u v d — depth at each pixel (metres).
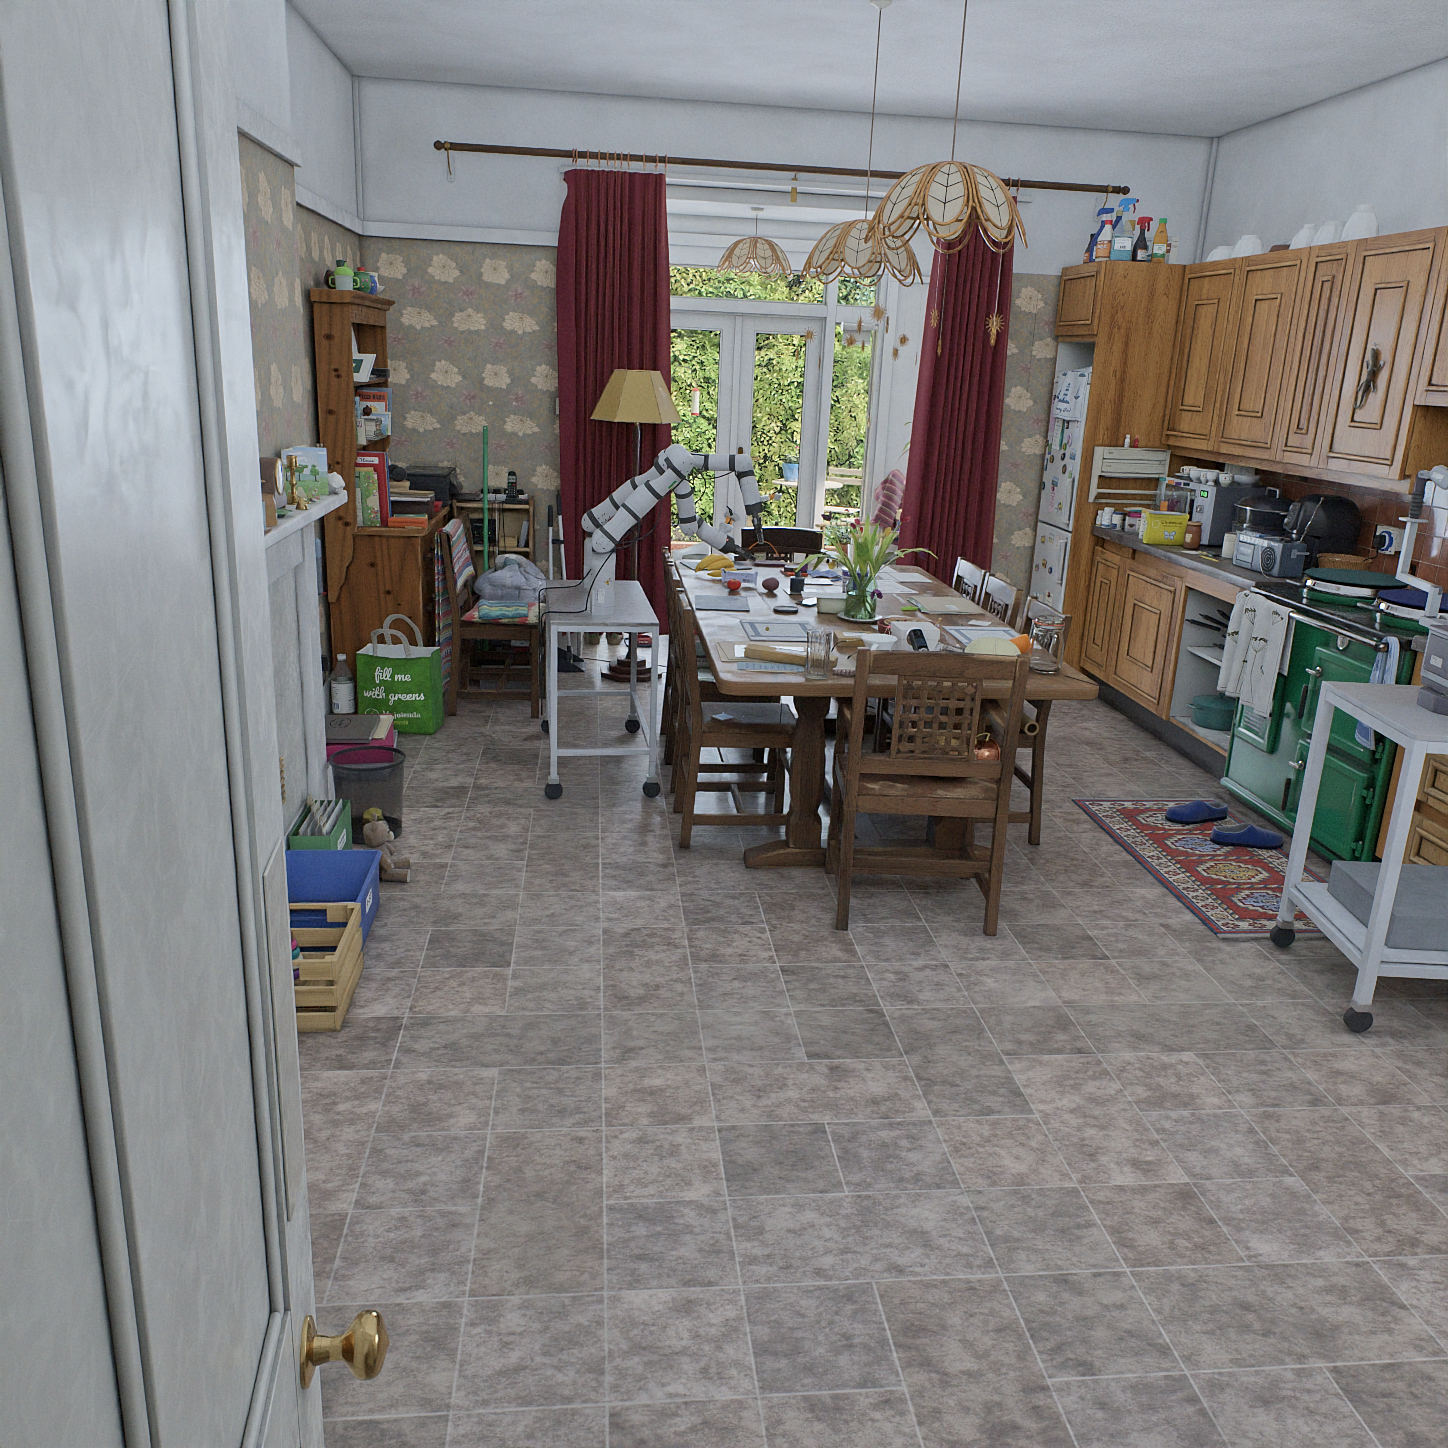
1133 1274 2.387
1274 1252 2.466
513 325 6.493
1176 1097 2.984
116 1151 0.514
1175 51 4.912
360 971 3.371
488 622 5.698
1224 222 6.520
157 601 0.618
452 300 6.424
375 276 5.651
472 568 5.993
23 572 0.429
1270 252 5.437
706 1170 2.635
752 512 5.061
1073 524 6.561
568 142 6.267
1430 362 4.377
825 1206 2.539
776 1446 1.972
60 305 0.447
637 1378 2.090
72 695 0.457
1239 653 4.853
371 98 6.111
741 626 4.457
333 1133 2.701
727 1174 2.625
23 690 0.437
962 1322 2.247
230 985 0.778
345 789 4.374
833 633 4.316
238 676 0.775
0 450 0.419
